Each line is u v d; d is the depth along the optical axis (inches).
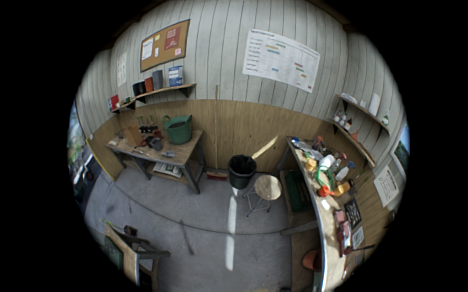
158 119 46.08
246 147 57.45
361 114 18.74
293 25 13.42
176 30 14.96
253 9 10.35
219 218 44.46
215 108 40.60
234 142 55.51
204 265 22.04
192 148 39.01
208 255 27.22
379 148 9.77
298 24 12.10
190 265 20.06
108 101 22.02
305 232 30.70
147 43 14.15
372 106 9.49
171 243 27.01
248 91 37.64
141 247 13.28
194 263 21.69
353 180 21.26
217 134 52.50
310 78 29.48
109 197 24.85
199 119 46.89
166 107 41.70
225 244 33.45
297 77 30.69
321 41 14.47
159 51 20.64
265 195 34.24
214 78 34.13
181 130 35.48
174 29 14.17
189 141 42.20
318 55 20.53
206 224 40.70
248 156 57.23
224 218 44.80
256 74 32.46
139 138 36.36
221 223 42.38
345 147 30.80
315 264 12.72
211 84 35.84
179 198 49.15
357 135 22.81
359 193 17.12
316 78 28.75
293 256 21.62
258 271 21.01
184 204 47.03
